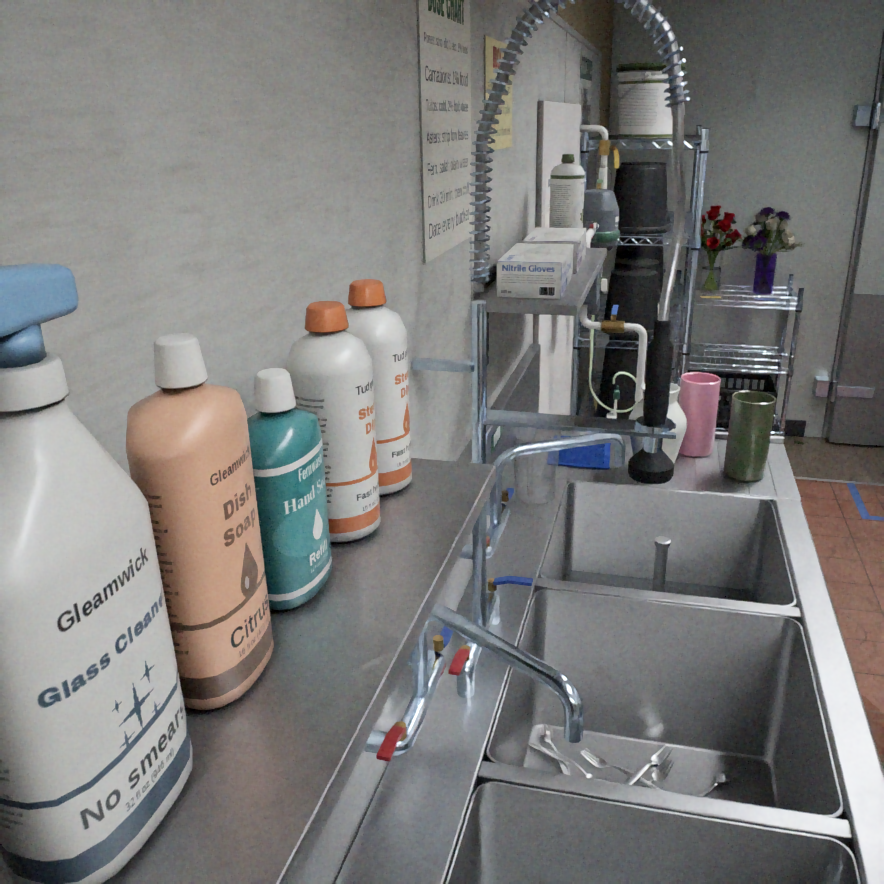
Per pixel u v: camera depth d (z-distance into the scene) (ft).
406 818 3.389
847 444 14.927
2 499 1.010
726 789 4.887
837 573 10.750
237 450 1.471
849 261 14.008
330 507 2.106
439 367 3.829
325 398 1.993
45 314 1.040
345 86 2.821
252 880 1.199
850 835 3.245
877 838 3.224
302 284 2.621
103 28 1.605
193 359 1.390
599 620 5.040
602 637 5.080
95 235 1.642
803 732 4.275
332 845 3.051
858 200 13.616
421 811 3.423
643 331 8.284
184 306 1.978
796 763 4.371
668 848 3.476
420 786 3.554
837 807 3.454
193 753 1.448
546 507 6.080
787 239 12.985
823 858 3.290
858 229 13.769
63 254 1.557
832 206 13.754
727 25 13.154
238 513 1.492
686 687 5.060
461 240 4.567
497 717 3.979
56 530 1.030
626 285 10.373
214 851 1.248
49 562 1.014
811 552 5.380
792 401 15.145
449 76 4.056
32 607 0.995
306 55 2.504
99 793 1.136
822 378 14.691
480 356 3.765
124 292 1.749
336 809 3.064
